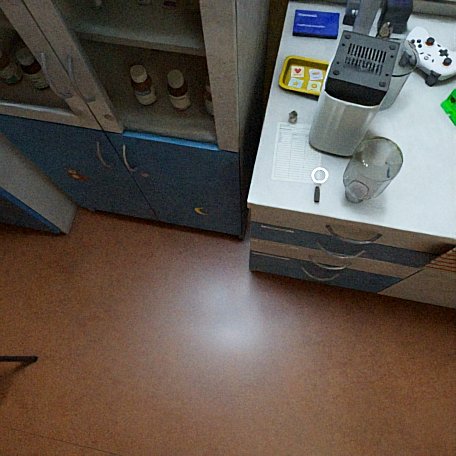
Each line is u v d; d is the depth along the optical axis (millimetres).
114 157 1147
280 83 926
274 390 1538
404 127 901
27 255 1745
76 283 1698
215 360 1580
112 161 1177
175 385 1557
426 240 918
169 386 1556
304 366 1561
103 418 1529
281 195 860
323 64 941
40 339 1630
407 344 1573
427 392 1517
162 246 1735
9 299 1686
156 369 1578
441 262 944
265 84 1395
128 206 1557
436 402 1505
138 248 1736
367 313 1616
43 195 1525
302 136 903
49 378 1581
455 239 821
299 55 973
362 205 846
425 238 849
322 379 1544
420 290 1357
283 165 882
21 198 1397
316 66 950
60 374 1585
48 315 1659
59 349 1615
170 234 1751
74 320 1649
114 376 1575
